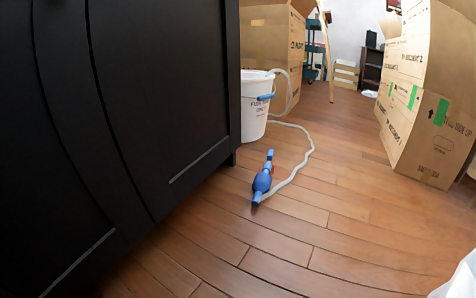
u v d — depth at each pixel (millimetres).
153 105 233
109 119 174
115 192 206
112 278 257
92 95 145
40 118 104
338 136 729
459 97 211
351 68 1639
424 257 213
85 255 171
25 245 91
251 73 727
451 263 150
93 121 156
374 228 329
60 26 81
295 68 874
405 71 438
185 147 323
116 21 131
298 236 349
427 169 397
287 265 296
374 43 1336
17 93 72
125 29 145
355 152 615
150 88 219
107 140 179
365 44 1439
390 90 730
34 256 101
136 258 306
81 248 169
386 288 200
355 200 415
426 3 149
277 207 423
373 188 443
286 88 817
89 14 100
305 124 835
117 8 123
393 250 265
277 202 437
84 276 165
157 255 318
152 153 249
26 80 77
